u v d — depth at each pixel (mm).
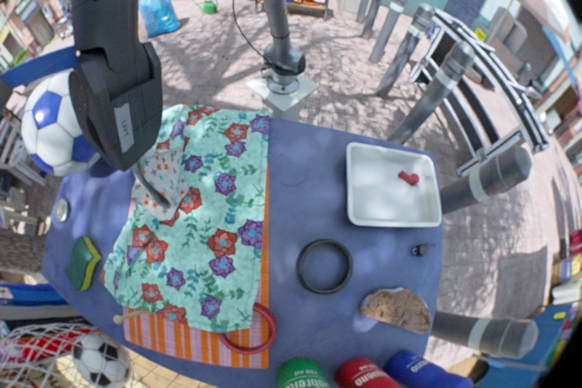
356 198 328
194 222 310
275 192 337
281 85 557
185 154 363
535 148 401
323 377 166
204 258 287
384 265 281
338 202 329
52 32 3933
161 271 274
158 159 240
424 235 296
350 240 302
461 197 494
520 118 496
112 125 133
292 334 241
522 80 1549
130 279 264
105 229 304
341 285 253
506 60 1210
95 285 254
